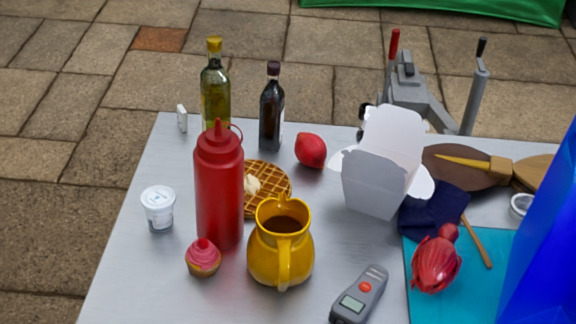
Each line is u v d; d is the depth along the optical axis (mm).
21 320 2241
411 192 1240
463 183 1366
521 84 3662
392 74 2749
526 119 3388
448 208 1316
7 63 3537
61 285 2370
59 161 2917
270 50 3802
